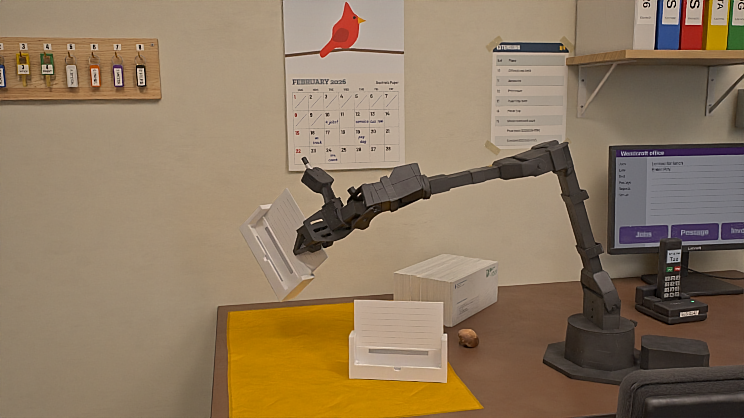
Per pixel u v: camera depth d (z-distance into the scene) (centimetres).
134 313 165.8
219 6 158.2
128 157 159.5
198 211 165.0
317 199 170.6
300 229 119.8
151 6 155.2
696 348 122.4
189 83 159.6
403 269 161.2
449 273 157.3
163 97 159.0
